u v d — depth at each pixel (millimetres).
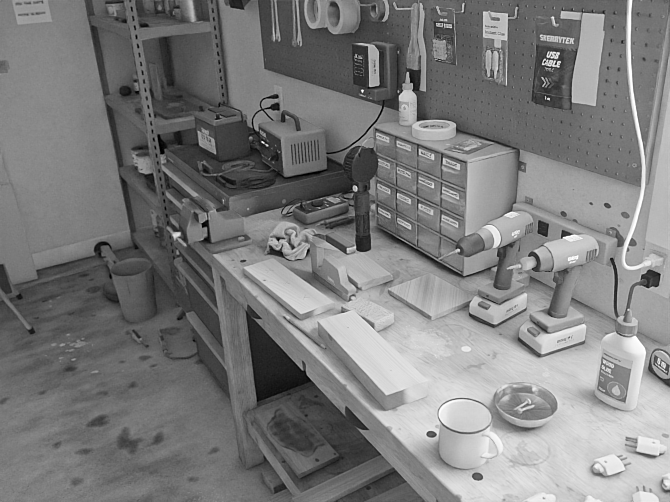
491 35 1461
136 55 2908
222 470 2363
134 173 3810
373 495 1900
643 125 1261
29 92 3588
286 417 2199
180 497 2257
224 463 2394
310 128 2252
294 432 2129
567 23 1274
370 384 1261
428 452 1120
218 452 2447
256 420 2200
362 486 1928
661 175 1266
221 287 2049
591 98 1348
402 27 1834
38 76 3583
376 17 1878
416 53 1769
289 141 2188
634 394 1173
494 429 1164
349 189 2304
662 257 1315
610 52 1283
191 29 2990
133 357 3042
